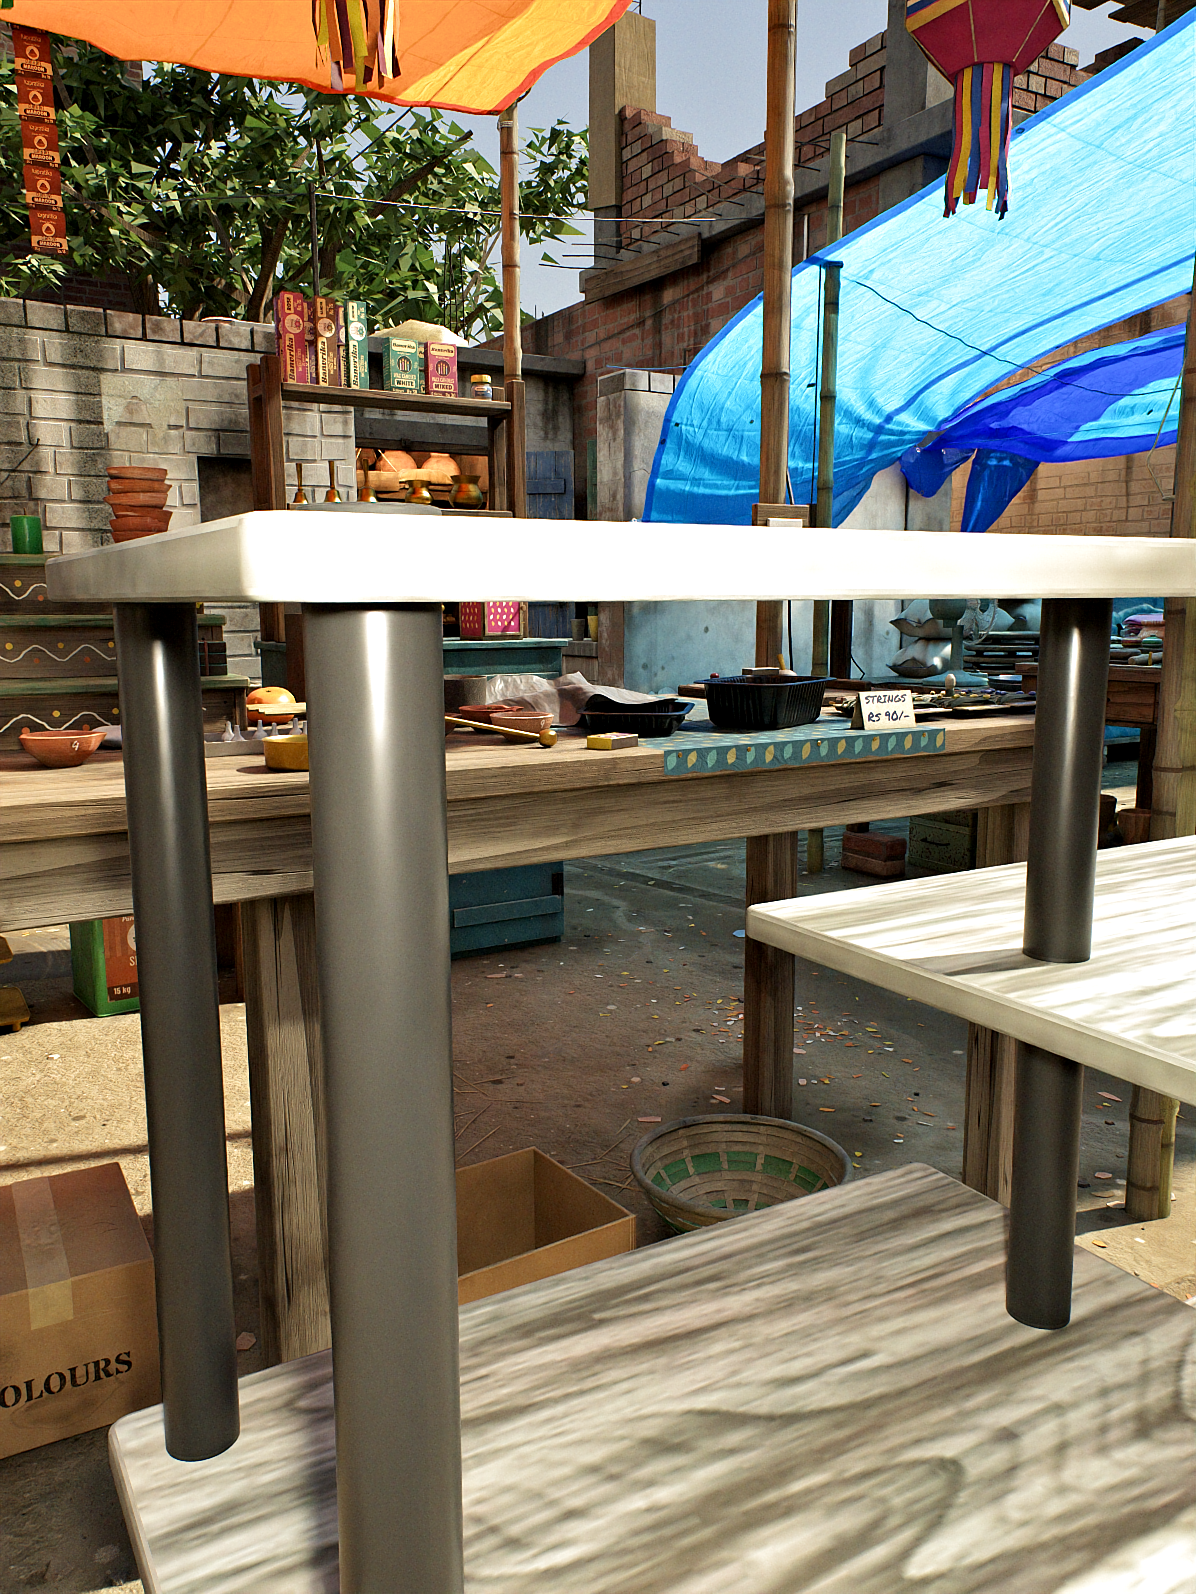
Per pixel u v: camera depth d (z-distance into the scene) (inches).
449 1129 10.73
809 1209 27.17
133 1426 20.26
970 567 11.75
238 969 120.77
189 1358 19.14
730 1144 81.50
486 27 112.73
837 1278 24.44
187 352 168.76
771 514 93.63
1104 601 20.67
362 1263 10.51
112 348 163.91
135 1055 106.48
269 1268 50.25
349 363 128.57
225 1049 107.70
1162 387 227.92
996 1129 71.91
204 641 59.82
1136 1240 75.35
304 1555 17.52
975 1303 23.59
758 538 10.44
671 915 152.52
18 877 41.62
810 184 249.58
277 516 8.44
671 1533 17.87
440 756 10.19
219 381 171.39
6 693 54.34
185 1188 18.69
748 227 272.96
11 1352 56.32
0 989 121.13
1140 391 227.77
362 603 9.57
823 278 167.67
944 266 163.25
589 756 52.15
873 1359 21.87
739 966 130.58
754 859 89.50
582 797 52.63
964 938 23.23
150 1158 18.85
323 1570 17.26
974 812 170.98
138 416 166.60
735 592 10.41
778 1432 19.98
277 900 47.46
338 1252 10.64
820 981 125.95
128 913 43.62
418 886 10.09
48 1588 49.56
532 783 50.79
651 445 208.34
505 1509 18.34
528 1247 73.58
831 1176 76.52
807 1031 111.40
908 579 11.37
